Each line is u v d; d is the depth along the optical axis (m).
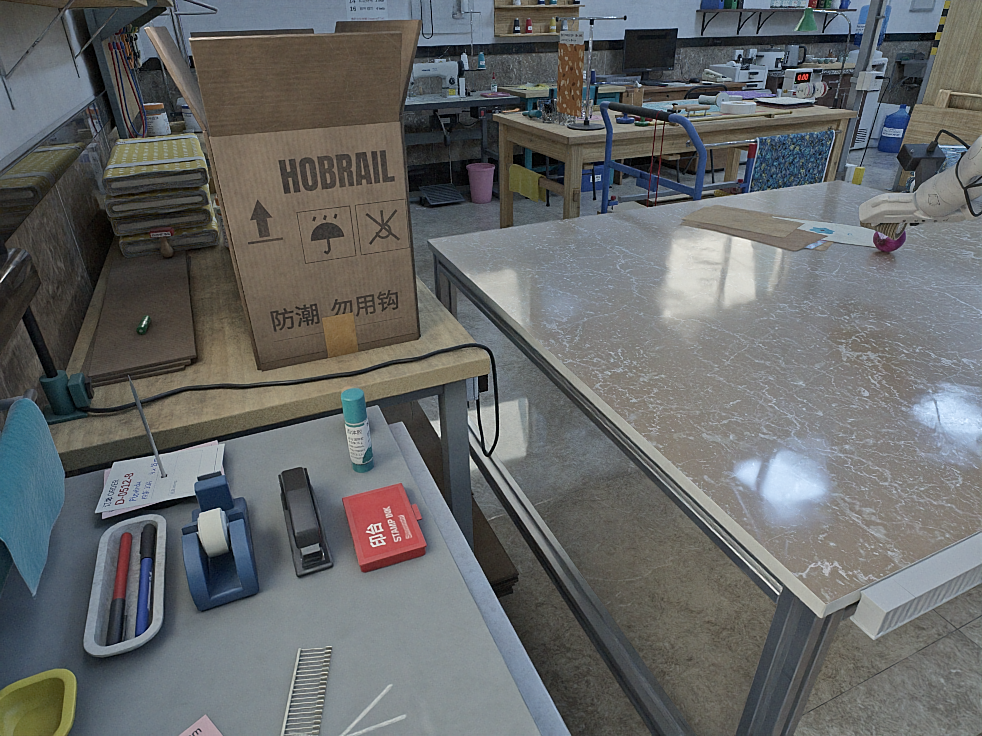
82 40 1.921
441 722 0.467
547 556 1.362
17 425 0.577
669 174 5.550
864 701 1.285
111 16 1.706
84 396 0.833
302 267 0.894
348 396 0.683
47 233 1.075
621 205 3.860
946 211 1.103
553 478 1.933
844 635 1.425
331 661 0.513
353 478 0.718
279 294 0.898
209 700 0.484
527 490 1.886
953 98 4.397
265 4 4.172
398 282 0.964
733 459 0.826
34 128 1.204
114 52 2.221
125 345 0.985
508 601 1.529
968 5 4.180
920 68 6.387
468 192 4.918
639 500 1.839
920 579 0.648
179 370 0.944
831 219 1.772
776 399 0.952
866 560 0.669
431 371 0.939
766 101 3.507
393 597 0.569
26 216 0.954
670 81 5.218
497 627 0.570
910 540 0.693
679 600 1.522
